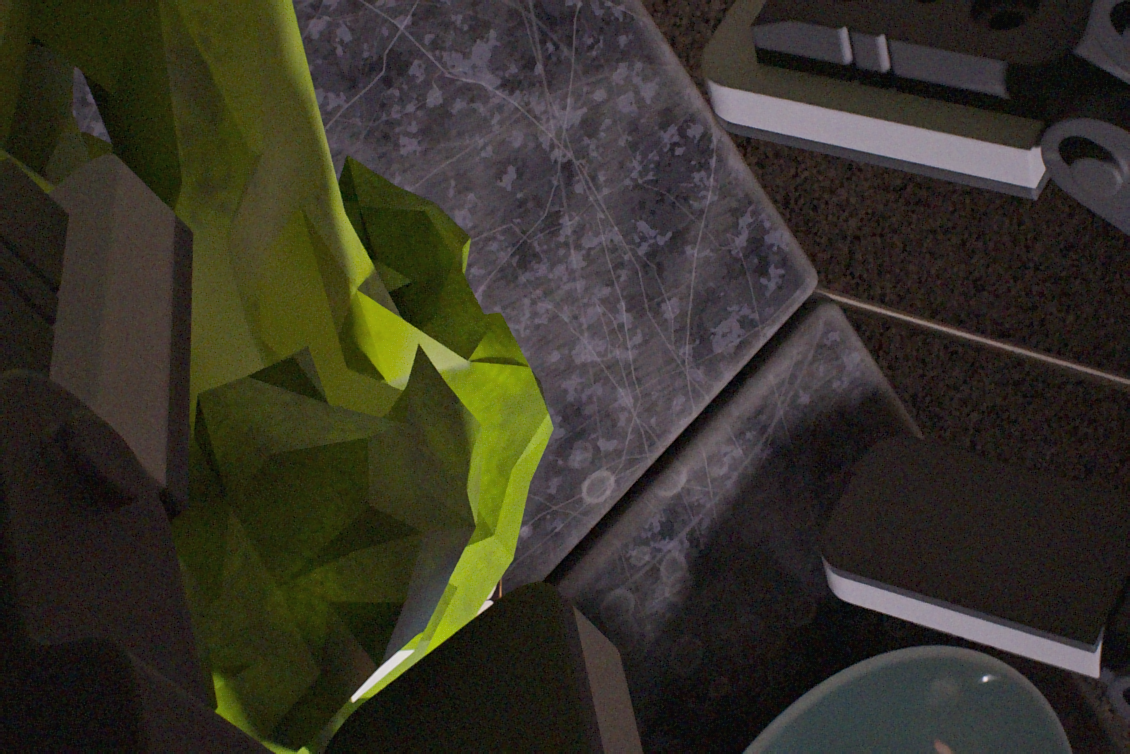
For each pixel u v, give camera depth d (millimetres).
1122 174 246
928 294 1734
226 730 108
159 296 153
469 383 215
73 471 124
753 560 508
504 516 215
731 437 497
